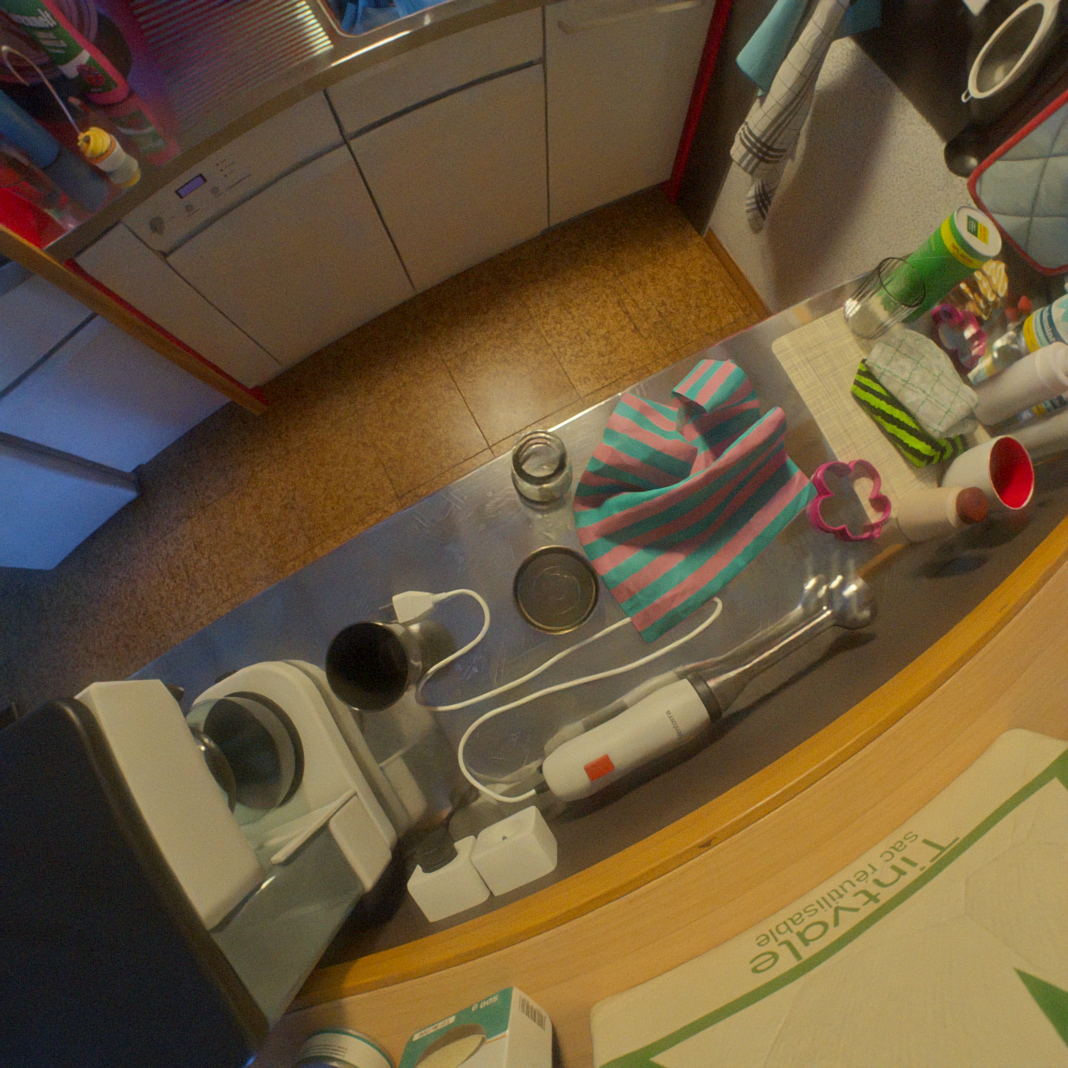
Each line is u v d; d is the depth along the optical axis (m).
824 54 0.633
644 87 1.049
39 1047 0.197
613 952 0.315
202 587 1.452
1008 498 0.494
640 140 1.249
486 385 1.515
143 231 0.736
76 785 0.213
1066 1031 0.147
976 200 0.556
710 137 1.220
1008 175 0.499
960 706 0.332
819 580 0.553
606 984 0.312
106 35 0.671
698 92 1.119
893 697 0.349
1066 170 0.456
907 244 0.874
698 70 1.058
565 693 0.541
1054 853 0.196
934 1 0.555
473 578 0.555
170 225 0.768
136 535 1.472
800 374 0.579
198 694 0.541
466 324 1.538
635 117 1.149
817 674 0.515
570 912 0.320
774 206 1.187
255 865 0.305
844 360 0.581
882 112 0.721
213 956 0.212
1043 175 0.472
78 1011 0.199
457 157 1.039
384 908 0.477
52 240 0.622
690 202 1.505
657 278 1.554
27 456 0.975
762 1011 0.222
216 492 1.486
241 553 1.464
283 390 1.520
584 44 0.855
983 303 0.570
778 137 0.825
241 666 0.545
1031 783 0.253
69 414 1.006
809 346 0.583
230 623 0.550
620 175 1.369
